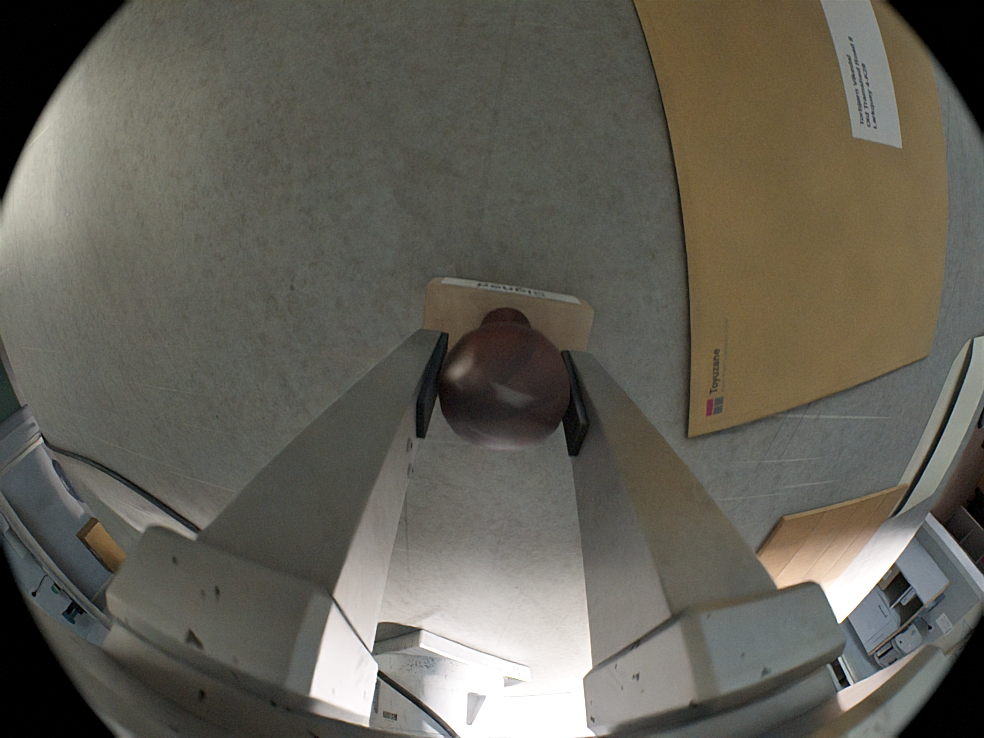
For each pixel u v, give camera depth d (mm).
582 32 87
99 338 136
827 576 250
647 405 153
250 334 138
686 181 108
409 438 64
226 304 131
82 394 157
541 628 251
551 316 115
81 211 98
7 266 97
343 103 98
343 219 118
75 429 176
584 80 96
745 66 83
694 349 138
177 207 109
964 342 131
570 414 79
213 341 139
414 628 257
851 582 287
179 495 195
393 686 220
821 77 78
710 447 164
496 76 96
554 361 73
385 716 205
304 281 128
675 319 135
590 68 94
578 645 273
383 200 116
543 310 115
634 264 126
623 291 131
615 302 133
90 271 116
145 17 54
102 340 137
